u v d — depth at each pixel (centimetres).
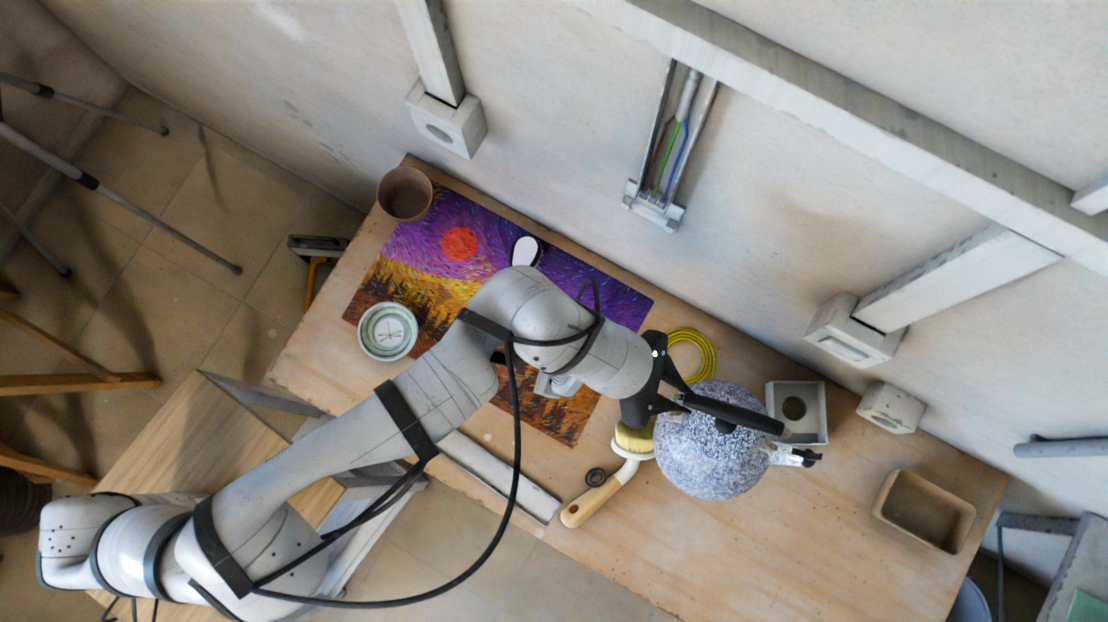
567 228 124.5
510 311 69.1
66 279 212.3
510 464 122.6
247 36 120.2
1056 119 47.6
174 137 219.6
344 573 183.9
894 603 117.9
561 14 66.6
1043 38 42.6
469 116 93.4
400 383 67.5
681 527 120.5
